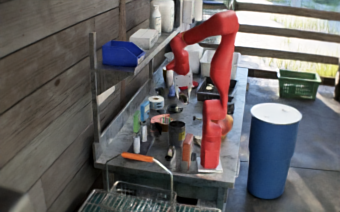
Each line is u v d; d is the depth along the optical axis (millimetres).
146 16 2788
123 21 2261
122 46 1777
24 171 1357
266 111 2878
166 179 1808
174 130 1955
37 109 1423
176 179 1760
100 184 2197
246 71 3249
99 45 1976
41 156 1483
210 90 2760
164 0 2309
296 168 3385
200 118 2297
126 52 1668
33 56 1351
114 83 1676
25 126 1345
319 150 3701
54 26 1480
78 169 1865
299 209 2816
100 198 1673
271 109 2917
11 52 1209
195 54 3051
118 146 1979
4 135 1211
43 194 1517
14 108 1261
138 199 1658
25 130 1347
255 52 5294
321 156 3588
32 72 1358
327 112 4613
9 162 1251
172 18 2371
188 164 1759
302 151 3682
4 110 1201
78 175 1871
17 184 1310
